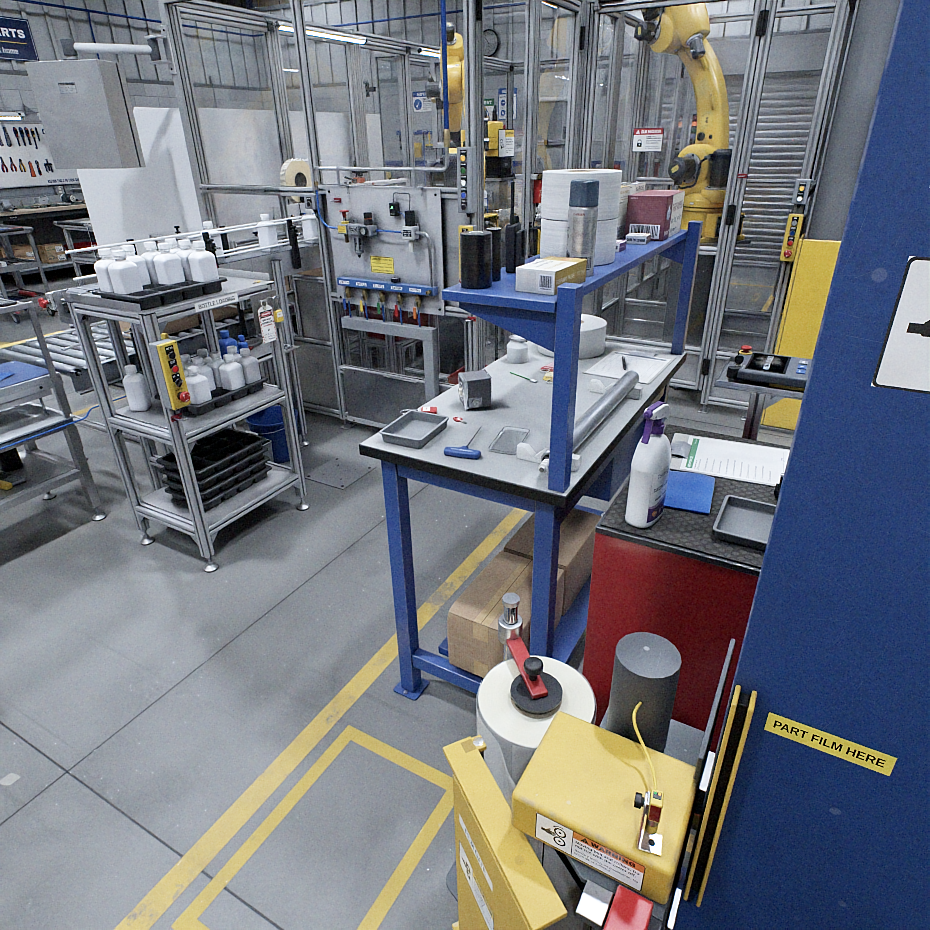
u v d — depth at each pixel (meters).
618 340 4.162
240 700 2.031
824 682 0.693
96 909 1.482
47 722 1.965
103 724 1.955
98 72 3.191
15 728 1.946
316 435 3.849
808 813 0.777
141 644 2.265
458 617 1.783
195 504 2.494
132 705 2.019
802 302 3.465
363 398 3.736
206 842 1.620
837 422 0.578
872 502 0.592
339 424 3.993
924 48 0.449
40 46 8.154
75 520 3.018
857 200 0.504
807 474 0.611
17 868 1.569
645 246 1.806
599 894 0.816
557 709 1.181
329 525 2.947
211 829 1.650
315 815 1.681
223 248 3.133
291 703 2.017
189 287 2.291
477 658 1.813
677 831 0.816
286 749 1.864
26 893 1.516
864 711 0.684
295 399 3.601
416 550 2.757
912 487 0.570
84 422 3.371
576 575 2.089
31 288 7.931
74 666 2.174
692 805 0.858
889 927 0.788
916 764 0.679
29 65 3.230
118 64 3.307
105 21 8.758
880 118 0.476
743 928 0.921
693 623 1.359
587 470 1.492
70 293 2.306
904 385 0.540
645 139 3.601
